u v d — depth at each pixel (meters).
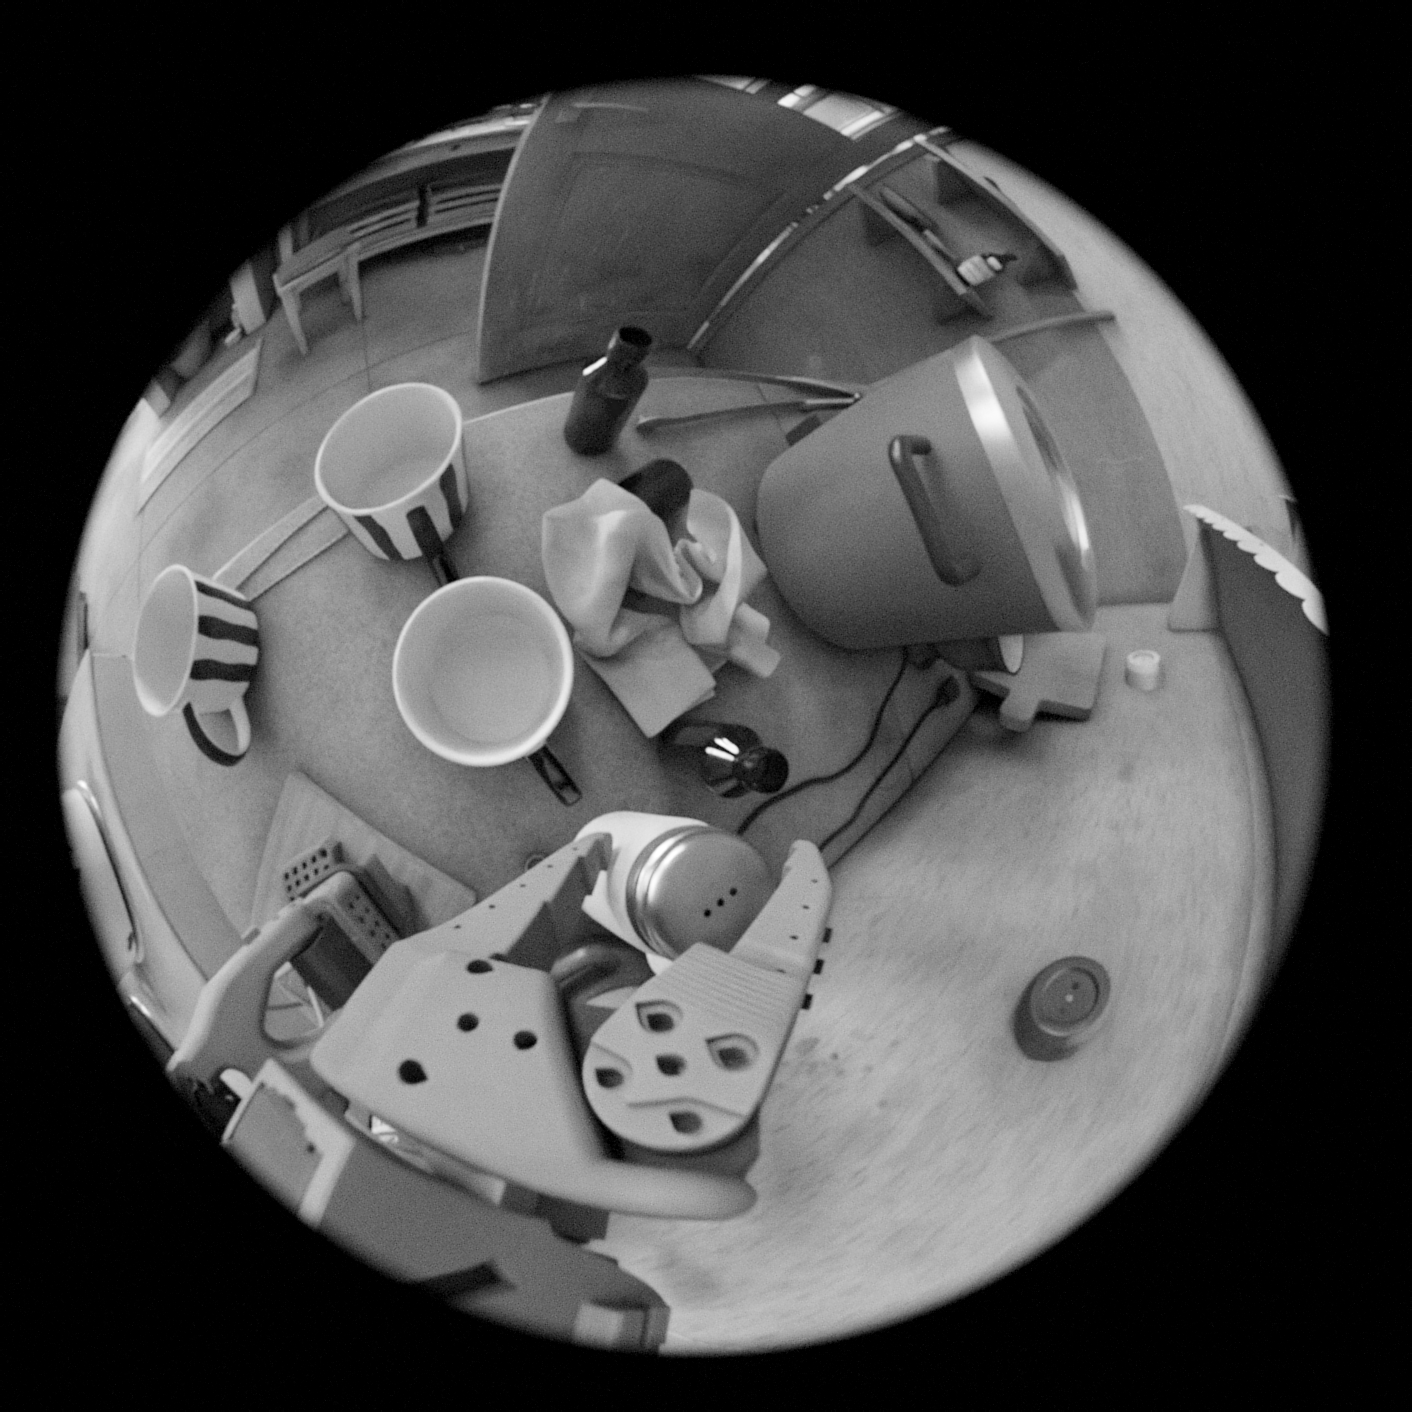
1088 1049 0.090
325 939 0.096
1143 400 0.202
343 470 0.146
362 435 0.143
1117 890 0.167
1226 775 0.120
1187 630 0.295
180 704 0.084
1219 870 0.083
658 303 0.794
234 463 0.442
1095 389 0.297
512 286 0.493
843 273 0.545
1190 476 0.196
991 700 0.527
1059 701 0.375
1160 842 0.160
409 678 0.169
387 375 0.678
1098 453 0.391
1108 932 0.148
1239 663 0.144
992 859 0.288
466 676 0.234
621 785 0.292
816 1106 0.169
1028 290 0.242
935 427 0.148
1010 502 0.132
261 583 0.158
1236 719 0.132
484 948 0.059
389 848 0.206
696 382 0.301
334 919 0.110
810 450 0.245
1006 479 0.127
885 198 0.208
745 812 0.340
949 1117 0.115
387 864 0.203
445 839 0.236
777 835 0.357
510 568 0.249
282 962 0.071
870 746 0.399
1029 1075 0.106
